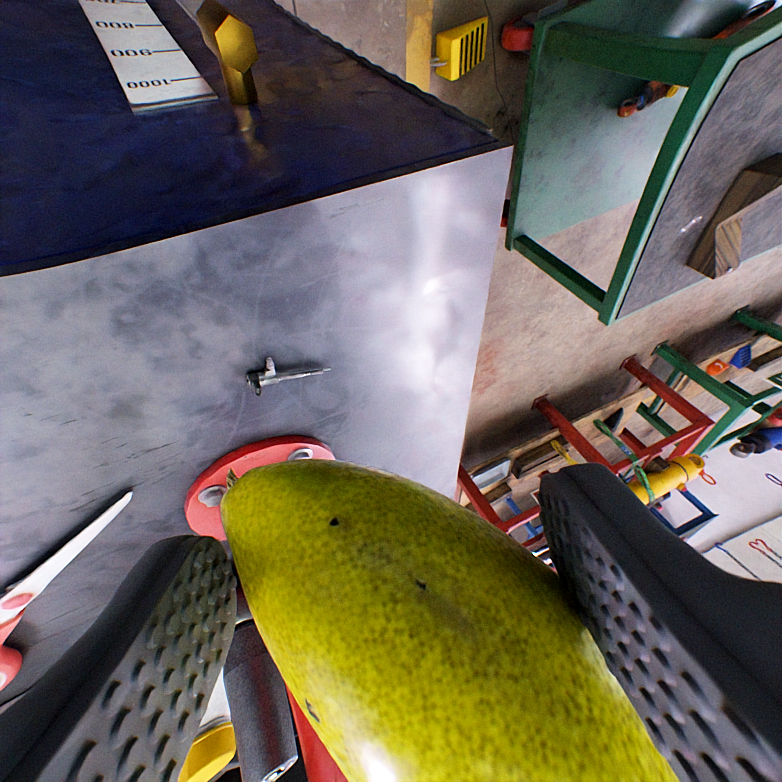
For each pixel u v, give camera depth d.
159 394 0.234
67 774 0.054
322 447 0.318
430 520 0.081
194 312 0.211
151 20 0.411
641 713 0.064
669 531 0.064
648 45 0.876
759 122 0.911
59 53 0.347
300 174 0.218
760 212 1.144
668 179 0.909
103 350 0.204
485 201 0.244
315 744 0.219
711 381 2.801
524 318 2.115
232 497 0.090
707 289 2.773
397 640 0.069
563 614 0.077
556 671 0.071
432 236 0.244
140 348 0.211
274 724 0.316
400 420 0.354
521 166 1.259
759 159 0.992
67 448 0.231
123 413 0.232
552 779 0.066
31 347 0.189
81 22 0.400
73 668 0.061
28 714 0.057
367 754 0.070
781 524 4.064
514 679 0.068
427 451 0.410
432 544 0.077
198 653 0.077
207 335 0.222
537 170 1.290
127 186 0.217
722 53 0.783
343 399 0.304
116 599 0.073
